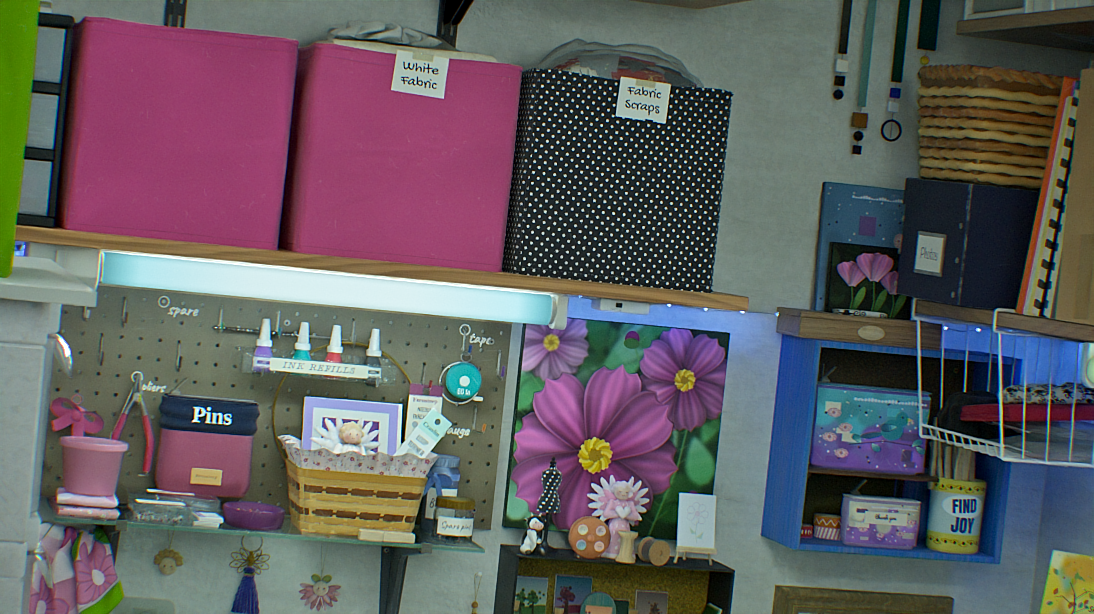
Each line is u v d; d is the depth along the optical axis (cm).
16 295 207.0
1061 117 321.6
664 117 334.9
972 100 337.9
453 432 357.2
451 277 328.9
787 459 363.1
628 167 334.0
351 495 339.0
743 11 366.8
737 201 367.9
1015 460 333.2
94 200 318.1
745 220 368.3
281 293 327.3
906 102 373.3
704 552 359.7
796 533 357.5
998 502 365.3
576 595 364.0
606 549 356.4
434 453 344.5
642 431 364.2
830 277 365.5
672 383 364.9
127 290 345.7
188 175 320.7
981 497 365.8
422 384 352.6
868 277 366.8
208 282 324.8
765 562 371.5
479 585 361.5
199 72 320.6
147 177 319.4
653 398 364.3
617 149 333.7
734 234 368.0
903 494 374.5
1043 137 339.8
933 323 365.2
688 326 367.0
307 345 346.6
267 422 351.0
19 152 214.5
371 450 349.8
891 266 367.7
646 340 363.6
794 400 362.7
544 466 361.0
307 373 346.6
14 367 211.9
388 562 358.1
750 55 367.4
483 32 358.0
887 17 372.0
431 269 328.2
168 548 350.0
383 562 357.9
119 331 345.7
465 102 328.7
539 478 361.0
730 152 367.3
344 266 325.6
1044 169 324.3
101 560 335.6
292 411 351.7
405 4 355.2
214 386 349.0
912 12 372.9
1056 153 322.3
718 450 369.0
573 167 332.3
